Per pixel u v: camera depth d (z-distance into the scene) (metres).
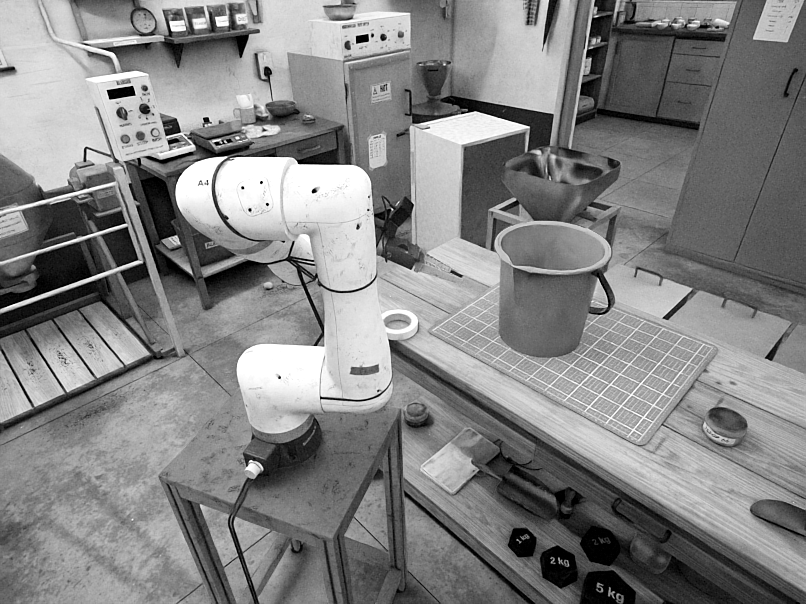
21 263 2.347
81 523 1.902
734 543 0.913
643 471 1.040
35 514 1.942
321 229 0.771
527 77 4.059
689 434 1.114
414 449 1.892
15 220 2.189
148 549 1.807
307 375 1.002
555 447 1.130
